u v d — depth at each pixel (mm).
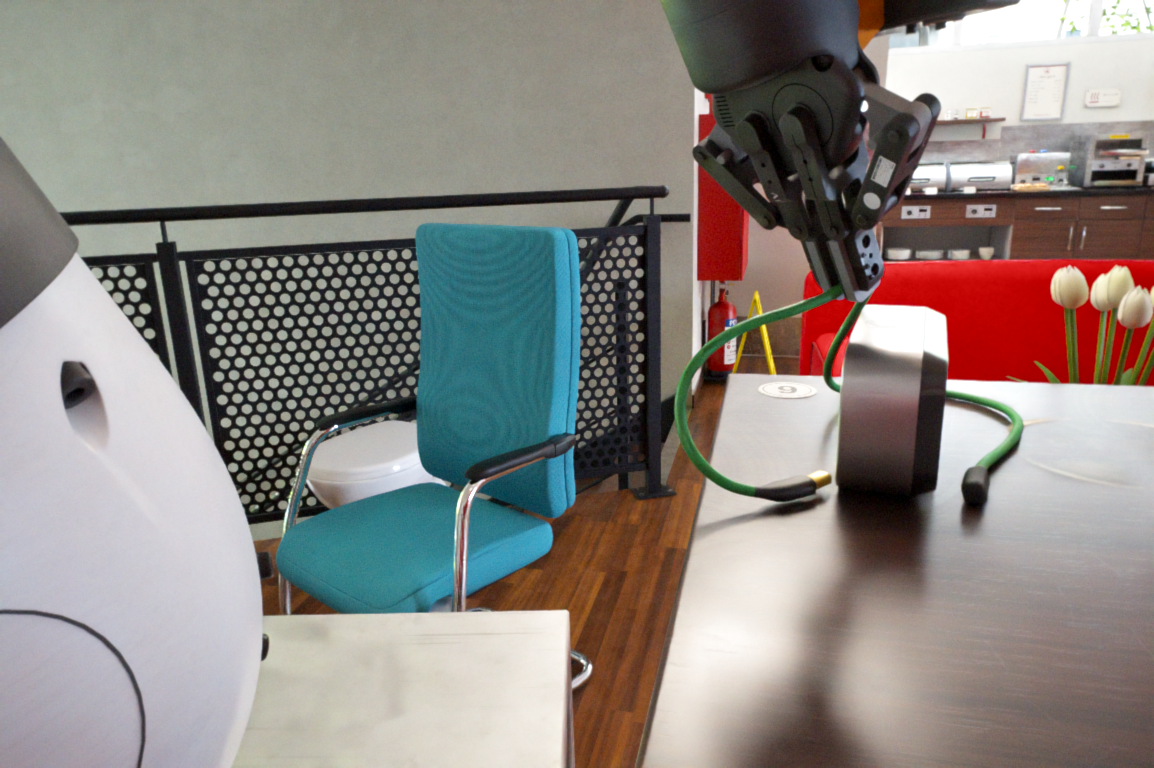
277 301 2488
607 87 3711
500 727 385
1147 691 249
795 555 341
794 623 291
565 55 3719
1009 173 5922
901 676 260
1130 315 686
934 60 6293
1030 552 336
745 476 427
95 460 121
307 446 1798
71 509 116
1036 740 230
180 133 4333
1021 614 292
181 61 4217
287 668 437
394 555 1573
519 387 1710
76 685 114
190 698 131
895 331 414
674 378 4007
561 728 383
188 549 134
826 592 311
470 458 1821
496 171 3950
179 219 2344
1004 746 228
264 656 177
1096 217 5767
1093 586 309
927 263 994
